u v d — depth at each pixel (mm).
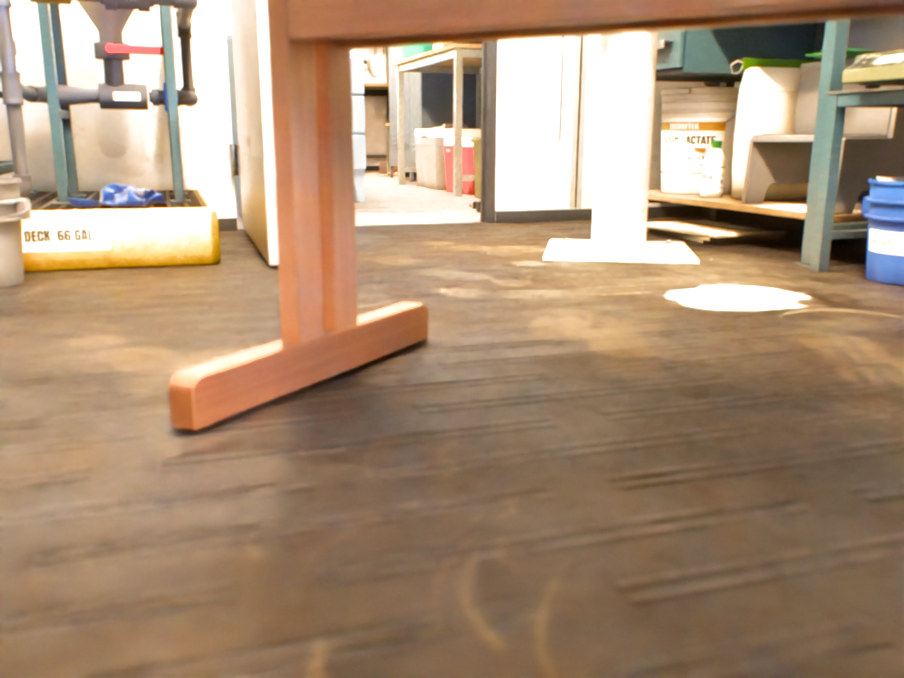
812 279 2055
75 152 2869
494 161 3335
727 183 3085
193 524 756
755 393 1144
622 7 851
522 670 551
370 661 560
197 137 2977
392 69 6639
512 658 563
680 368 1266
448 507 790
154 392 1142
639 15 845
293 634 590
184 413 984
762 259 2387
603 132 2397
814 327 1540
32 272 2129
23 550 709
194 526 752
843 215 2287
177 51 2898
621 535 736
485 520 764
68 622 605
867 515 778
